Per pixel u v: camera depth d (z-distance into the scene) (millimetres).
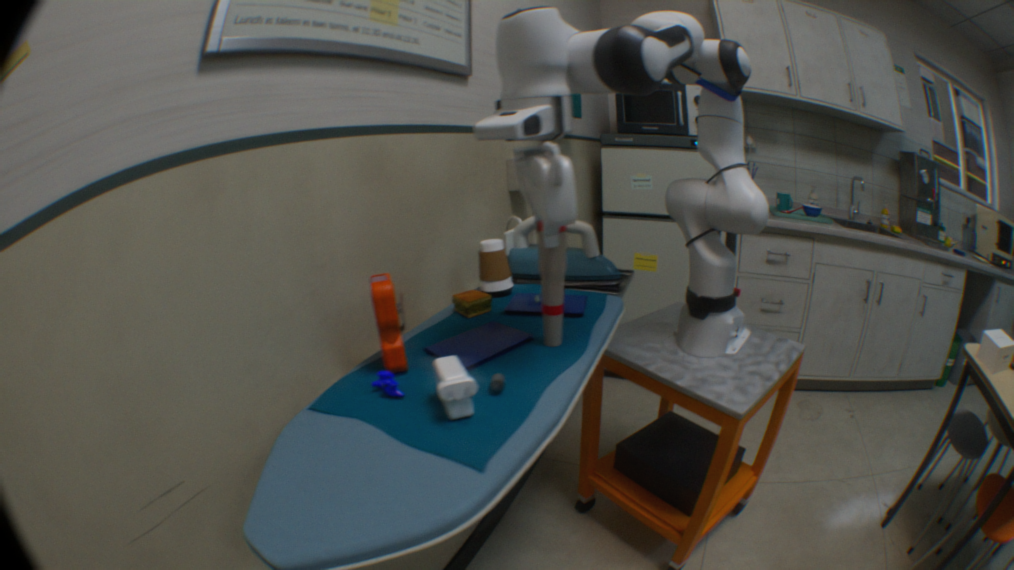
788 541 836
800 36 1252
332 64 467
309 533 248
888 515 635
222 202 352
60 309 108
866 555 572
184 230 302
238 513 345
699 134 776
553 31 407
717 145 738
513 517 1179
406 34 586
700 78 689
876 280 1296
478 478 343
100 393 164
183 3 169
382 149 615
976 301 1005
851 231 1292
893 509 620
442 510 301
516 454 378
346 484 320
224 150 338
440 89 732
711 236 836
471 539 982
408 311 731
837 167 1652
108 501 117
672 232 1666
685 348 887
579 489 1159
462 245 885
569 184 433
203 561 242
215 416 346
